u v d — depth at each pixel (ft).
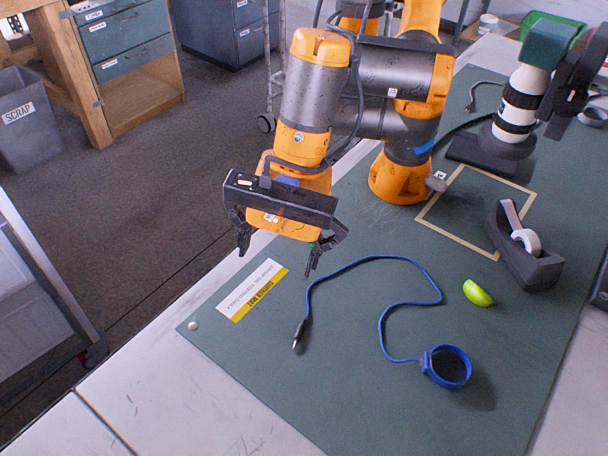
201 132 8.304
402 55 1.680
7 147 6.945
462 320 2.276
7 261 3.697
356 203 2.848
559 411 1.978
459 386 2.009
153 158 7.755
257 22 9.407
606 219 2.797
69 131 8.245
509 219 2.536
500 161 3.102
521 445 1.868
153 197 7.087
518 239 2.497
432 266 2.512
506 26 10.017
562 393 2.034
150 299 5.784
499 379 2.065
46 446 1.835
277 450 1.845
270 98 7.967
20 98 6.733
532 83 2.127
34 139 7.256
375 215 2.778
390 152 2.688
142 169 7.548
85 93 7.144
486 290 2.407
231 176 1.581
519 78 2.160
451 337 2.209
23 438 1.854
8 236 4.547
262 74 9.825
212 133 8.290
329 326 2.237
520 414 1.956
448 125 3.467
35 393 4.914
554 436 1.904
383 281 2.434
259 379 2.042
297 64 1.488
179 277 6.033
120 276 6.023
